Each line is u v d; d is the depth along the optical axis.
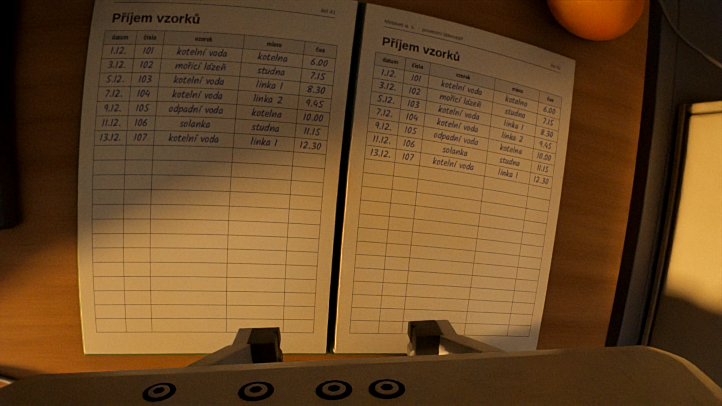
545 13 0.263
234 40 0.211
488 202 0.287
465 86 0.258
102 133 0.205
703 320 0.345
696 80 0.349
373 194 0.264
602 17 0.226
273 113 0.231
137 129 0.211
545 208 0.301
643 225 0.379
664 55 0.332
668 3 0.316
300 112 0.236
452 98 0.258
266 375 0.111
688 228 0.354
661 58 0.332
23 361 0.234
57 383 0.104
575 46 0.277
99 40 0.187
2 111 0.179
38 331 0.232
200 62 0.210
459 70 0.253
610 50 0.286
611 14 0.222
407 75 0.246
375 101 0.246
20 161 0.200
